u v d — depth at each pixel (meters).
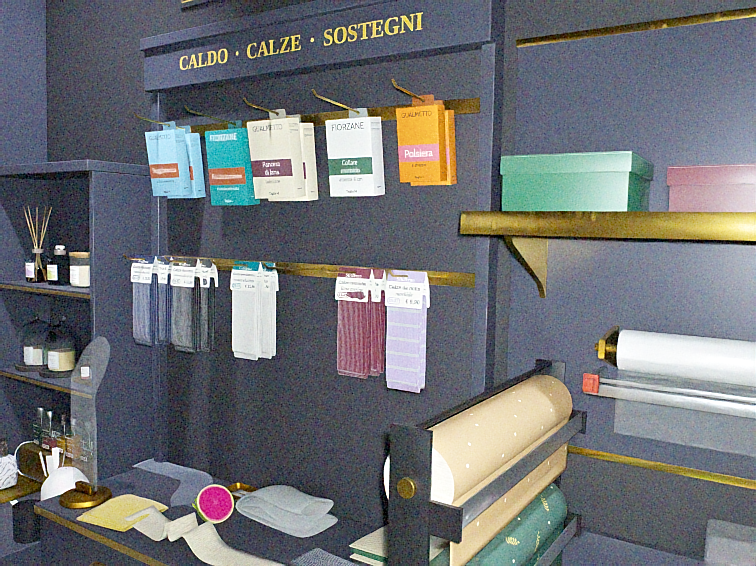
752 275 1.112
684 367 1.068
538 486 1.133
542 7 1.301
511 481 0.972
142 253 1.922
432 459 0.857
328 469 1.630
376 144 1.456
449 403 1.437
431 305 1.448
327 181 1.584
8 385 2.134
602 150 1.236
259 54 1.609
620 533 1.273
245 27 1.610
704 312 1.156
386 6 1.408
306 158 1.554
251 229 1.726
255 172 1.577
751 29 1.093
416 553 0.848
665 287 1.189
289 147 1.505
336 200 1.572
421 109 1.325
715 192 0.954
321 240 1.603
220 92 1.761
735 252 1.124
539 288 1.302
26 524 1.688
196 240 1.842
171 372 1.930
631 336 1.122
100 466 1.844
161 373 1.923
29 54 2.175
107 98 2.060
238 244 1.755
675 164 1.169
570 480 1.322
